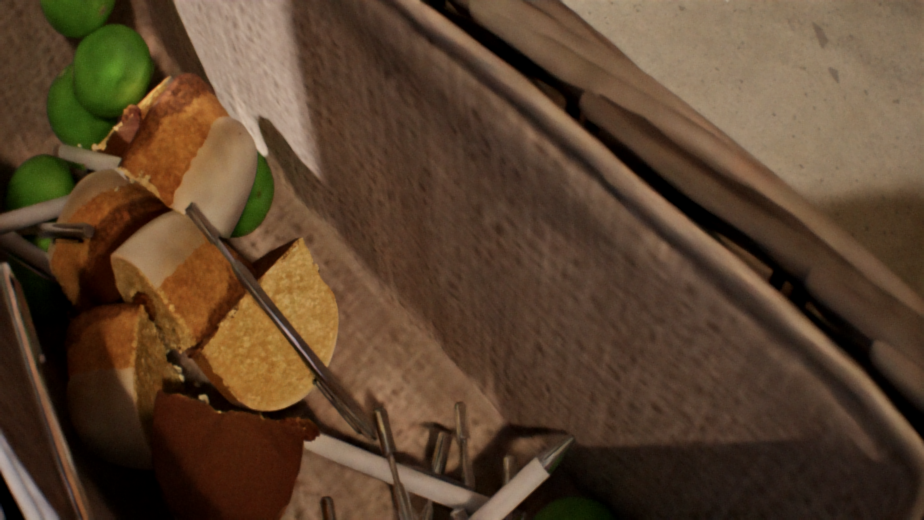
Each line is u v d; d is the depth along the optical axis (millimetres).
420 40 292
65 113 522
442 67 291
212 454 411
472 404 483
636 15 633
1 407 322
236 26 446
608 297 307
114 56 490
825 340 219
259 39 434
